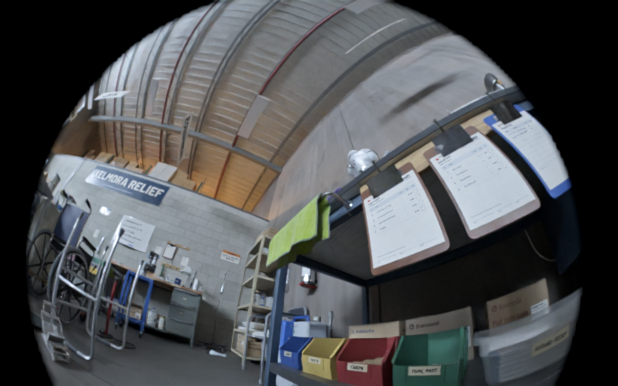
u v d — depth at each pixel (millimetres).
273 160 5563
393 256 294
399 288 1038
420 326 573
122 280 1955
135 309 1665
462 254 649
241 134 3221
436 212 232
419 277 933
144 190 2524
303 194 2968
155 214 2655
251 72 2403
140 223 2395
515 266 395
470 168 171
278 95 3220
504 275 454
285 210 3526
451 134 187
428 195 251
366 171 437
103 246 1744
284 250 562
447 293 745
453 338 357
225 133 4320
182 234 2972
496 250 516
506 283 435
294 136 4619
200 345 2514
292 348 688
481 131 142
